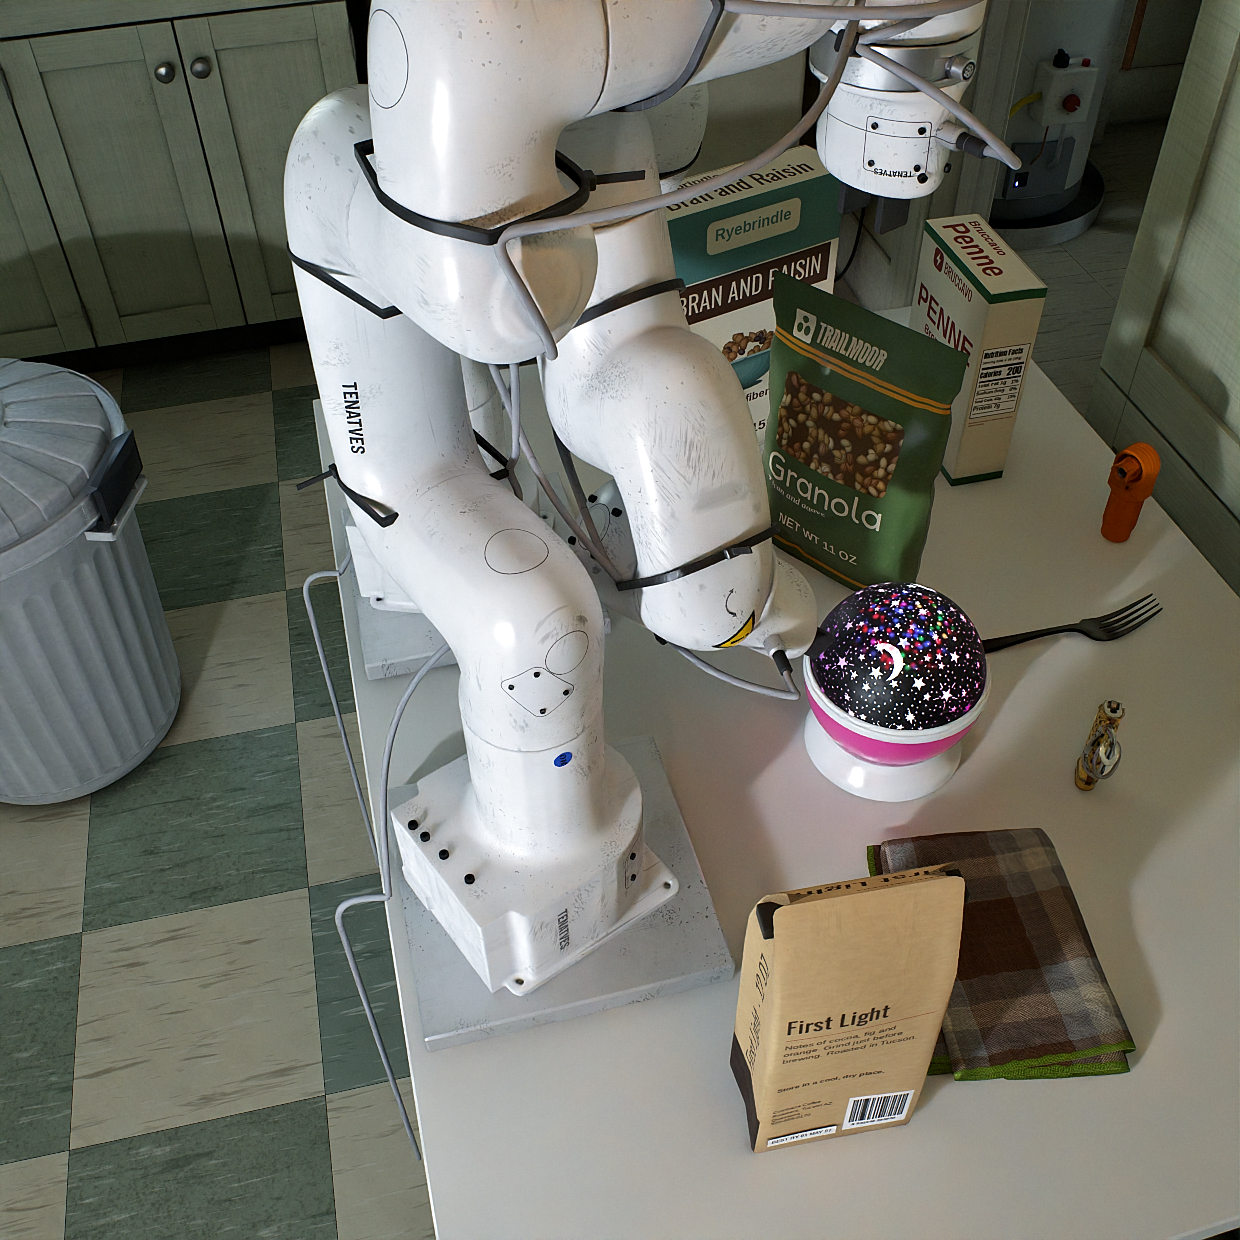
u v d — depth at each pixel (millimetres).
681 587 640
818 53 572
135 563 1712
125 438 1577
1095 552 1060
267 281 2492
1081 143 2854
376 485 665
